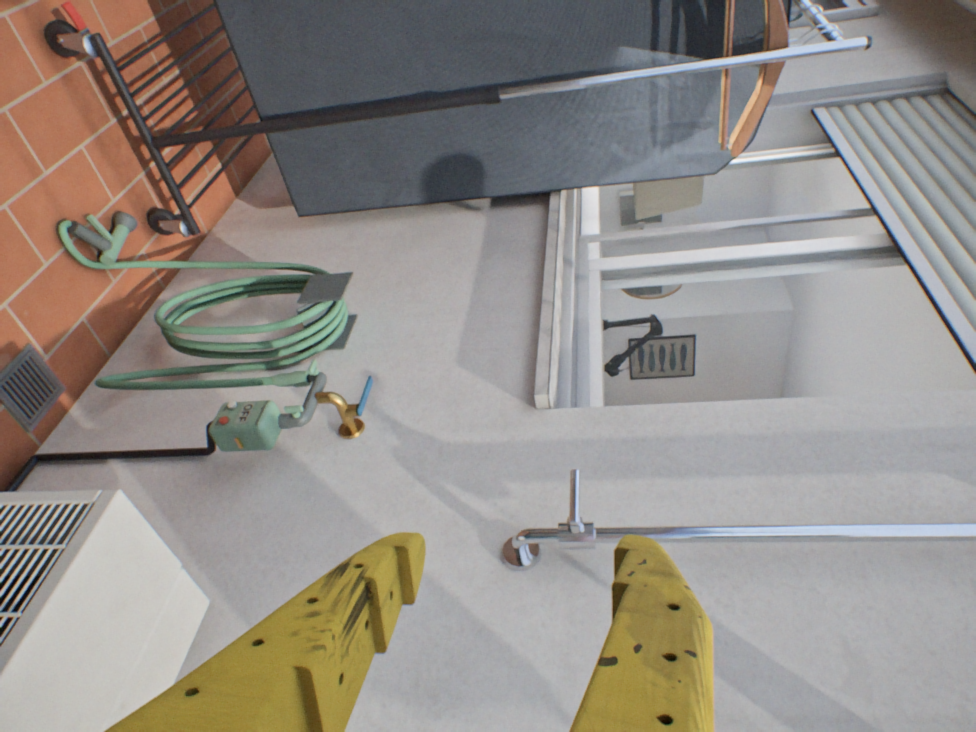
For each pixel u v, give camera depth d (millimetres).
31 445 1383
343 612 94
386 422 1273
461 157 1727
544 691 852
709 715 74
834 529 887
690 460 1082
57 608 700
